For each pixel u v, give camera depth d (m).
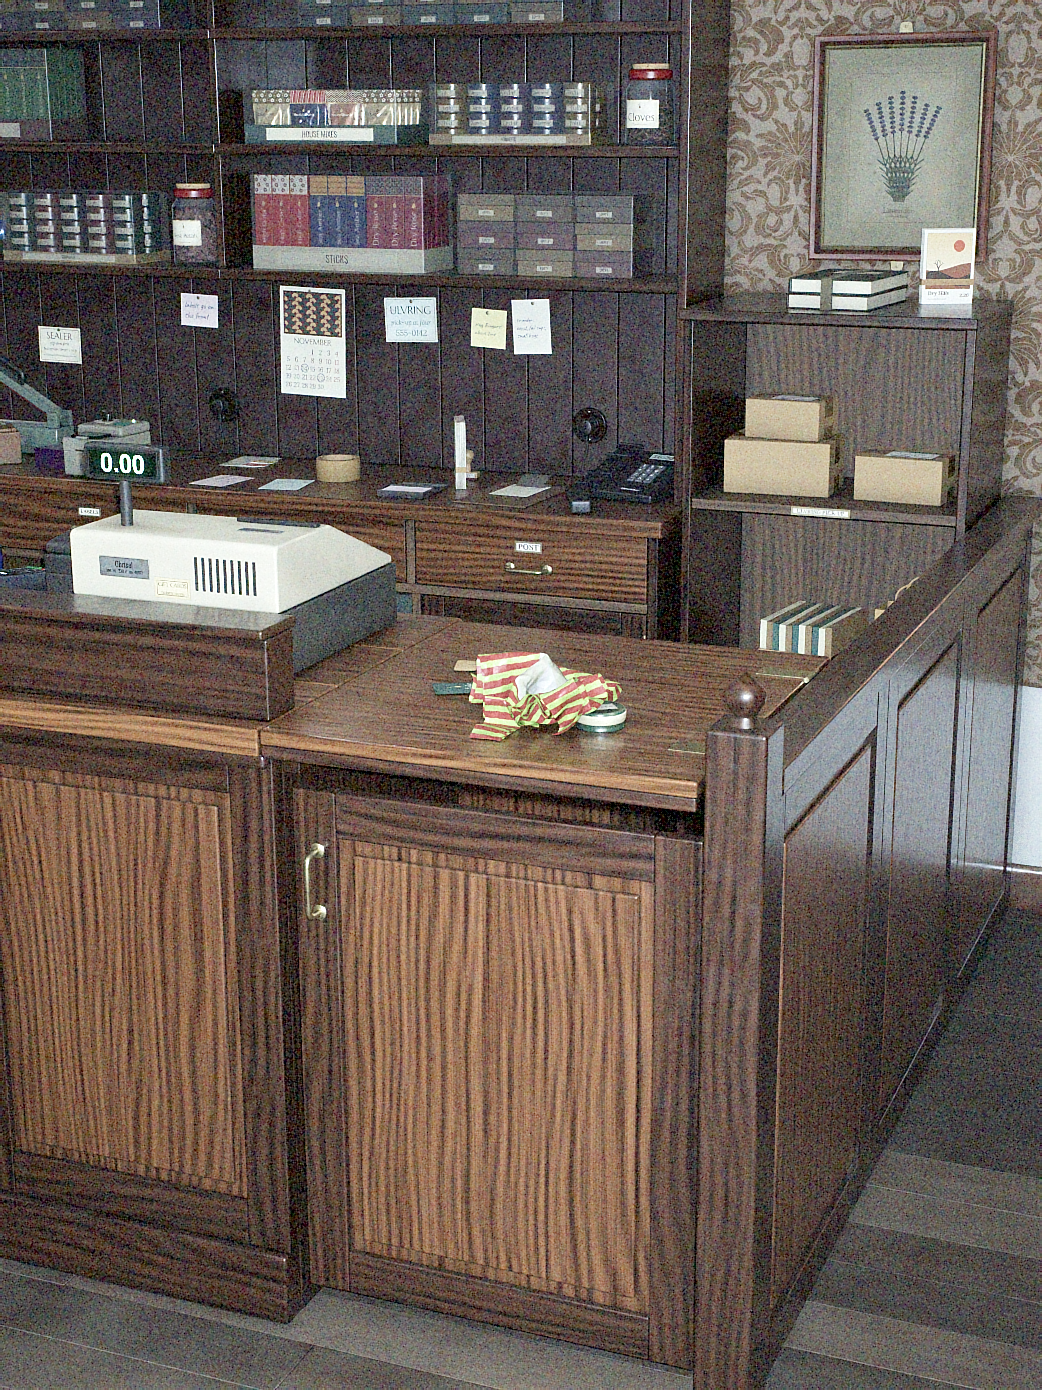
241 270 4.721
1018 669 4.463
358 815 2.854
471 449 4.878
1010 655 4.358
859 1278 3.229
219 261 4.747
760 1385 2.880
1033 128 4.252
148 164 5.008
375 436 4.964
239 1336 3.088
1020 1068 3.917
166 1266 3.172
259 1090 3.038
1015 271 4.337
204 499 4.683
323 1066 2.983
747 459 4.349
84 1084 3.164
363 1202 3.022
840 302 4.156
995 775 4.337
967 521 4.125
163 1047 3.089
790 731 2.817
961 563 3.807
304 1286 3.149
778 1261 2.985
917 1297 3.179
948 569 3.760
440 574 4.535
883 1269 3.254
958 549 3.922
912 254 4.377
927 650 3.528
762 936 2.652
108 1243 3.204
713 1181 2.765
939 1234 3.353
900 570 4.565
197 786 2.943
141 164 5.015
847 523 4.583
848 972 3.223
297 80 4.807
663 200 4.553
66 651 2.968
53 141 4.887
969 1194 3.473
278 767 2.904
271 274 4.694
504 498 4.527
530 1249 2.932
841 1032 3.219
